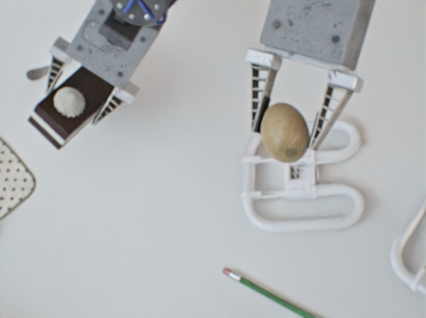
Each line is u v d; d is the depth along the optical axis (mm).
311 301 1024
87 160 1168
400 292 1006
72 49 1051
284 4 786
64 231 1130
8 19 1298
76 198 1147
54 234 1132
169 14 1240
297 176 1072
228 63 1185
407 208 1046
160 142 1156
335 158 1076
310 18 777
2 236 1146
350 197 1055
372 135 1096
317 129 789
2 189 1175
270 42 789
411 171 1065
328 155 1077
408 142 1082
